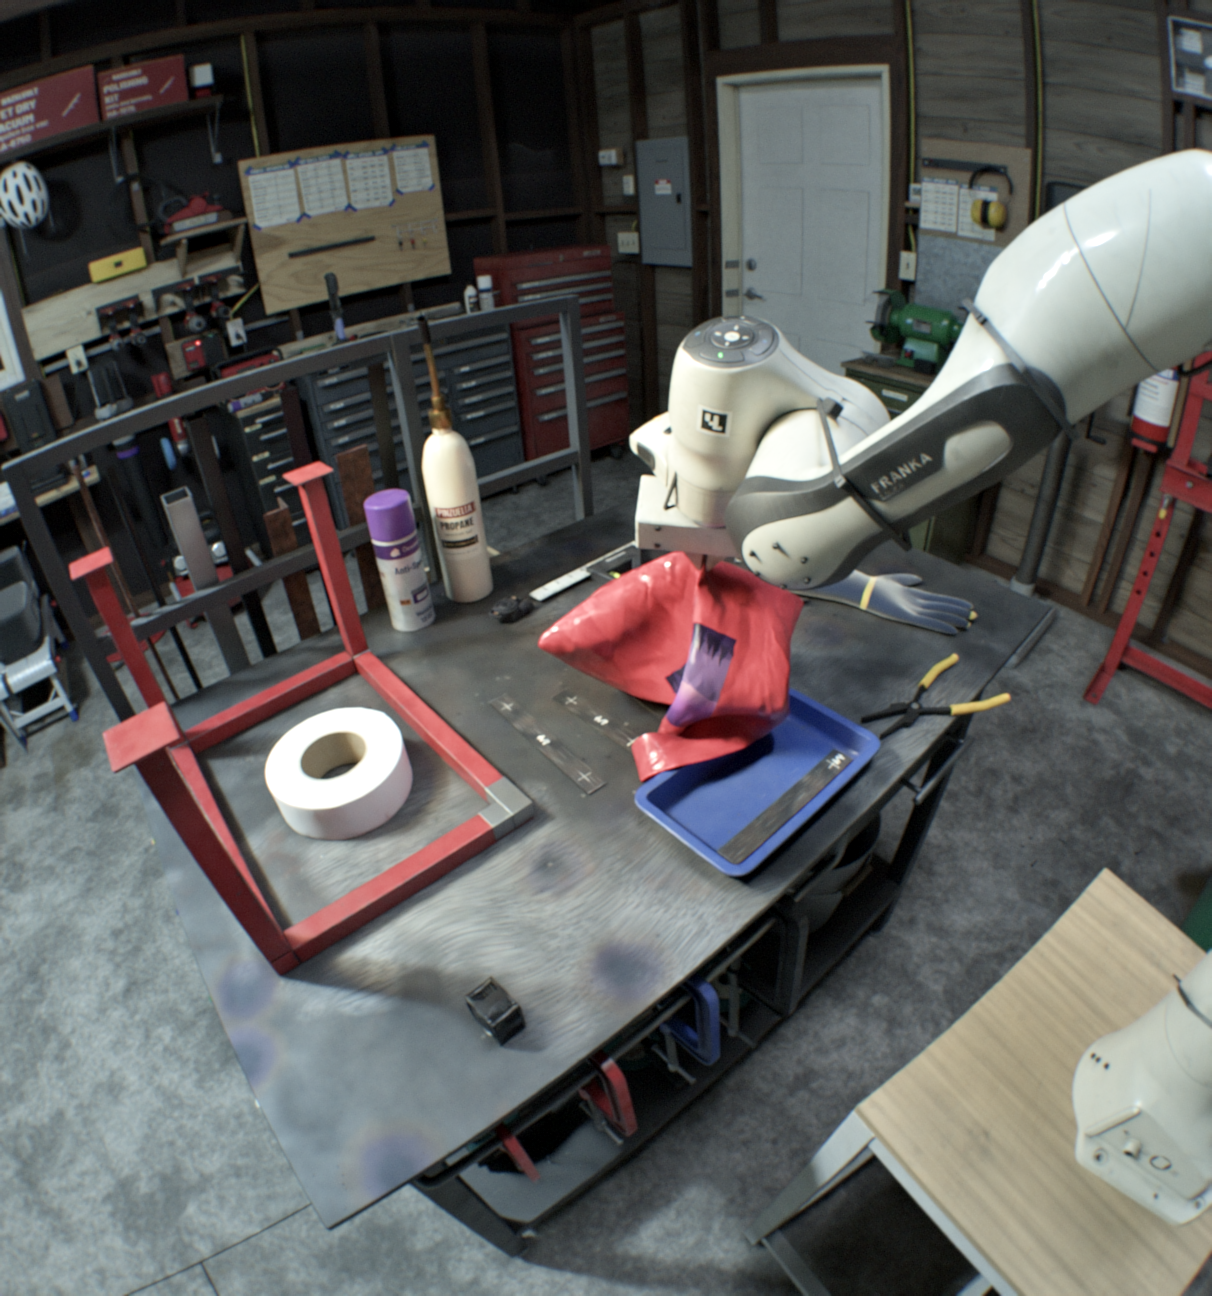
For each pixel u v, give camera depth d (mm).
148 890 1721
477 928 611
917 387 2200
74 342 2319
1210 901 1127
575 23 2887
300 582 1032
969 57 1735
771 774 732
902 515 399
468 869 667
